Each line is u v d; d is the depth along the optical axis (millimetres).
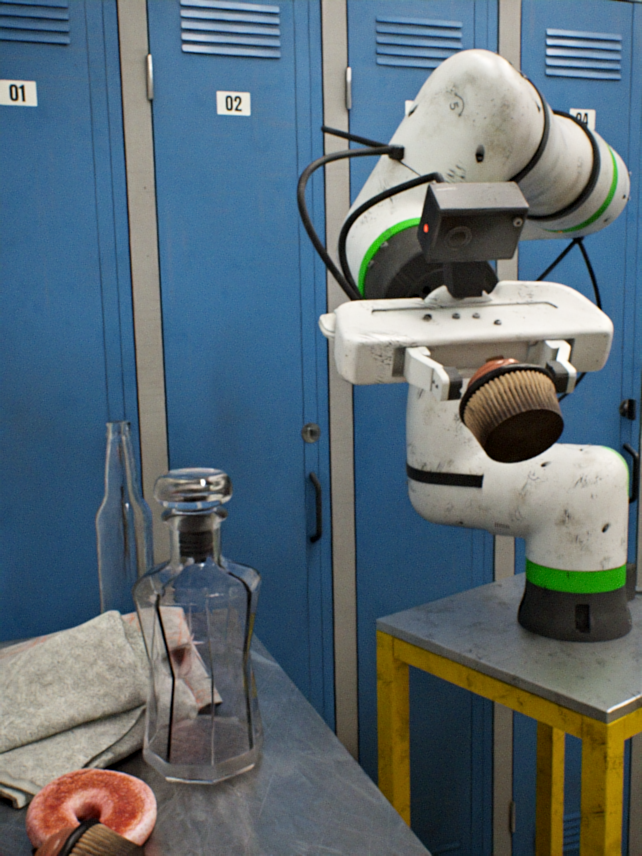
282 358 1472
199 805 697
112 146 1341
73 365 1363
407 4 1463
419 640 1267
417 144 777
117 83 1331
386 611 1597
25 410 1349
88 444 1386
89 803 667
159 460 1425
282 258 1449
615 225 1649
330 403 1509
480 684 1187
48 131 1309
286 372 1477
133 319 1393
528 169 832
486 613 1348
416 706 1644
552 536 1237
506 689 1153
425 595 1619
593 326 659
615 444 1713
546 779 1601
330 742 789
